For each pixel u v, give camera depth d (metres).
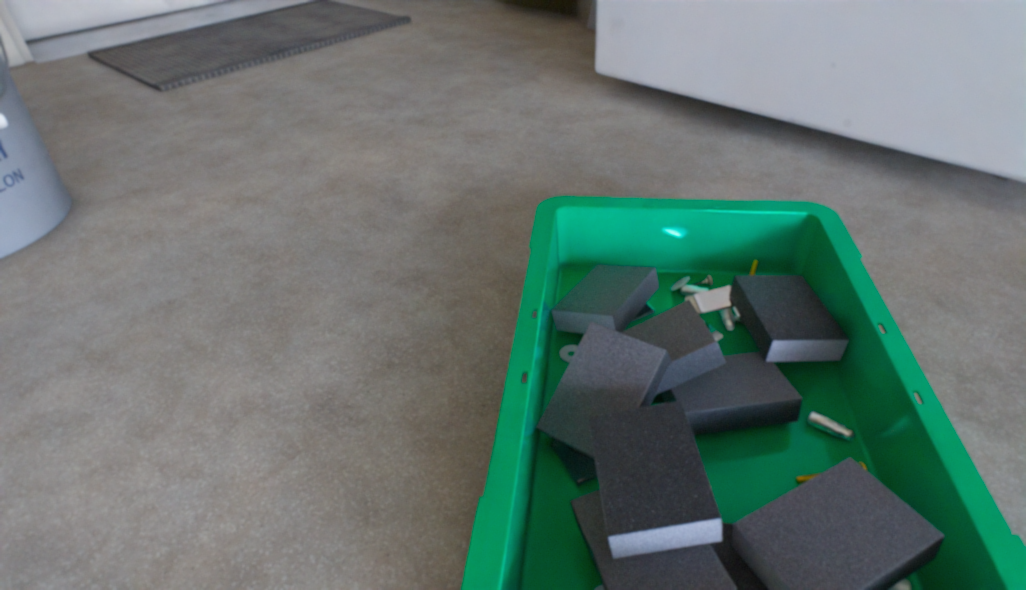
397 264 0.740
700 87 1.007
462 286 0.701
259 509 0.479
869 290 0.541
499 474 0.401
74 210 0.870
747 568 0.398
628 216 0.673
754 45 0.915
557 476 0.492
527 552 0.441
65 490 0.498
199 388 0.585
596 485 0.484
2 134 0.748
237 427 0.545
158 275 0.736
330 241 0.785
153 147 1.036
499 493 0.390
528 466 0.456
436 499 0.481
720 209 0.659
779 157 0.936
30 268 0.757
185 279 0.728
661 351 0.490
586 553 0.440
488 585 0.343
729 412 0.500
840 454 0.501
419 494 0.485
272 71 1.341
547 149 0.983
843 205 0.817
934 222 0.777
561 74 1.268
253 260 0.756
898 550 0.367
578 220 0.682
